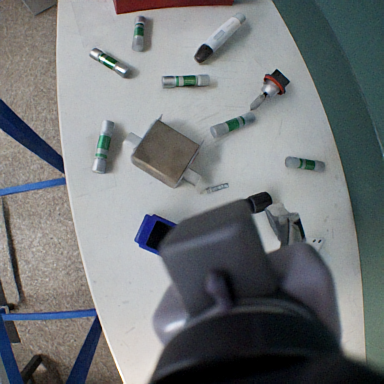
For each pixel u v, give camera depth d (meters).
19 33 1.180
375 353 0.241
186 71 0.272
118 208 0.239
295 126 0.286
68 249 1.085
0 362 0.196
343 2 0.205
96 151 0.232
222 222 0.054
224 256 0.052
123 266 0.232
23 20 1.196
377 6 0.172
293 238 0.101
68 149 0.238
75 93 0.247
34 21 1.207
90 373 0.999
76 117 0.244
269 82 0.259
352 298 0.270
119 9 0.260
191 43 0.279
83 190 0.235
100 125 0.247
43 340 0.986
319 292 0.052
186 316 0.061
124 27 0.268
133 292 0.229
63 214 1.104
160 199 0.247
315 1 0.239
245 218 0.052
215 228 0.053
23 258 1.037
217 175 0.260
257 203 0.242
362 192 0.259
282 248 0.074
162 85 0.259
